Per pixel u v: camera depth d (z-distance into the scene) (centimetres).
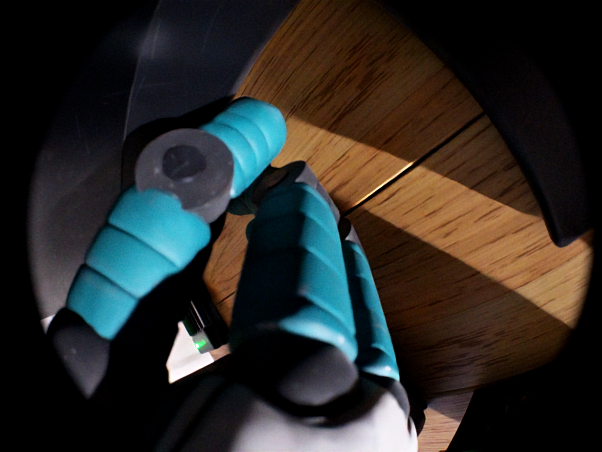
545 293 6.0
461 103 7.0
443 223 8.6
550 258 5.8
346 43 9.1
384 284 11.1
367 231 11.1
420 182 8.9
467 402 8.7
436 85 7.3
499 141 6.4
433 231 9.0
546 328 5.9
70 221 5.3
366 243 11.2
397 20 6.7
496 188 6.9
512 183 6.5
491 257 7.5
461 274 8.5
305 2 9.5
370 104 9.4
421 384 10.6
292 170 6.0
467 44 5.0
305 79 11.1
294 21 10.4
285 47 11.3
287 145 12.9
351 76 9.5
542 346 6.0
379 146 9.6
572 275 5.1
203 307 24.7
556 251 5.6
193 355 49.9
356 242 7.4
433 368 10.0
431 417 10.4
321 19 9.4
